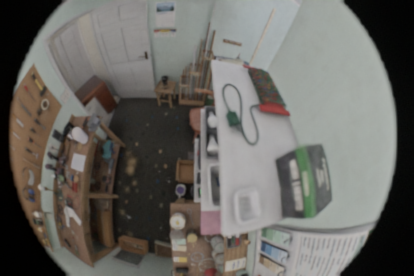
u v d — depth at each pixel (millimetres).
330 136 176
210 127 610
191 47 1506
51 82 402
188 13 994
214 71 367
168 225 1379
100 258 470
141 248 1065
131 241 1022
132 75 1734
